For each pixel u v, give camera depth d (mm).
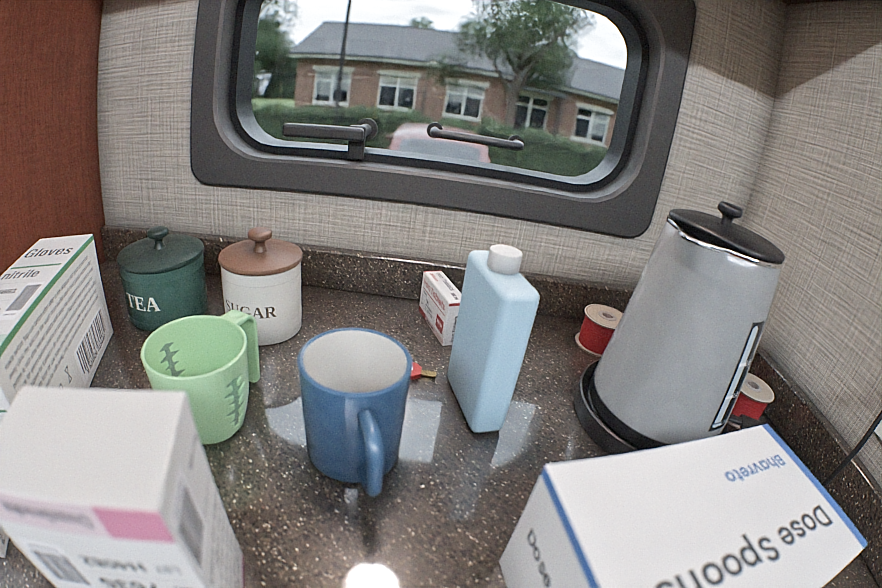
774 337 467
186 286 432
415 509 294
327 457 292
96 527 104
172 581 129
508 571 242
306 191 534
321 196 545
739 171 521
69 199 448
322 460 297
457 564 255
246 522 254
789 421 395
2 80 261
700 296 302
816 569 138
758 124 486
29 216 371
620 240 574
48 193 401
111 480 111
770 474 207
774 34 420
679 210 344
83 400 138
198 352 343
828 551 147
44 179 387
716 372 310
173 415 147
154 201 537
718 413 325
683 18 420
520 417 405
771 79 453
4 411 177
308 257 562
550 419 407
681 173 527
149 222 552
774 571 143
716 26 427
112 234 537
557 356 514
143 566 120
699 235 318
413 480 319
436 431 374
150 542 114
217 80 461
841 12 295
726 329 297
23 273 256
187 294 436
